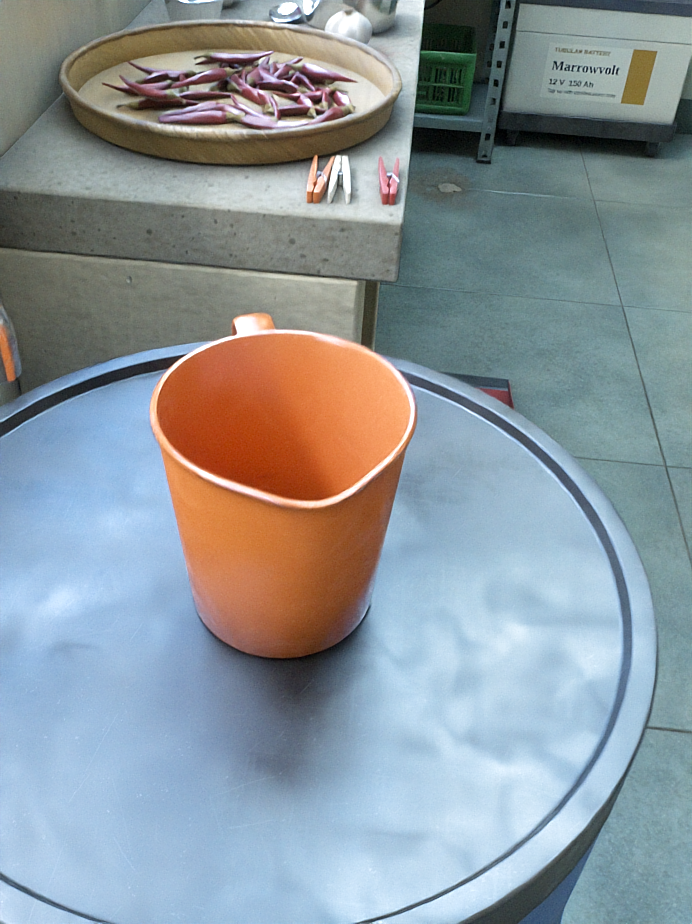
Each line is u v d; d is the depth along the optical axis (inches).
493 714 16.30
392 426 16.18
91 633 17.11
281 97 34.63
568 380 72.43
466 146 108.12
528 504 20.58
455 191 97.87
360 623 17.57
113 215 28.39
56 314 30.99
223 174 29.58
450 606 18.05
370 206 28.31
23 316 31.18
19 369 16.14
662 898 41.56
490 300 81.27
